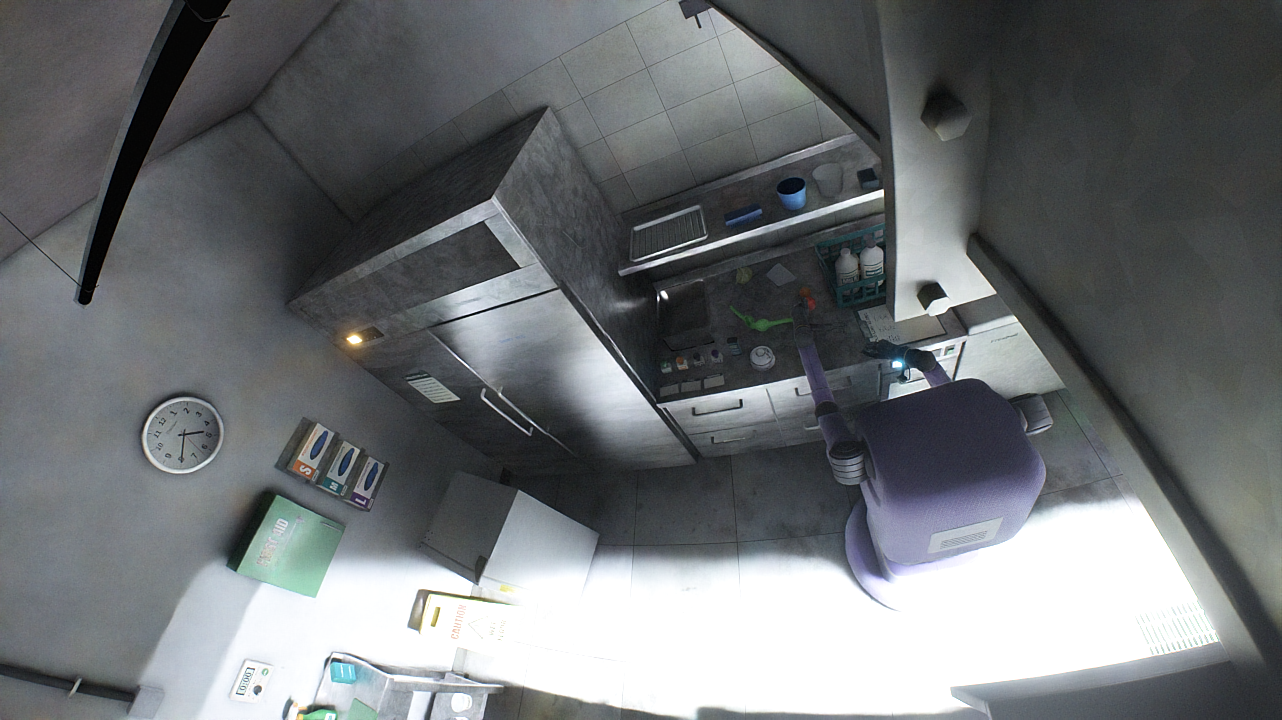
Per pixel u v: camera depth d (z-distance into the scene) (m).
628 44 1.440
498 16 1.415
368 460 1.819
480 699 1.545
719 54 1.418
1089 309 0.066
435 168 1.924
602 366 1.529
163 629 0.892
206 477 1.217
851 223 1.794
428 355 1.653
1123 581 0.871
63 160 0.745
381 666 1.453
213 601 1.065
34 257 0.884
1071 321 0.073
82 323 0.985
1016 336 1.212
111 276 1.102
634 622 1.727
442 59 1.549
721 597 1.645
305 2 1.170
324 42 1.523
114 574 0.842
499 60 1.534
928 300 0.126
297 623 1.284
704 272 2.123
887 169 0.107
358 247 1.540
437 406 1.996
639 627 1.699
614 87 1.562
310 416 1.698
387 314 1.497
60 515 0.774
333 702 1.202
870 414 0.996
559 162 1.555
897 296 0.134
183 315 1.316
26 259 0.861
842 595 1.409
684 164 1.755
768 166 1.687
